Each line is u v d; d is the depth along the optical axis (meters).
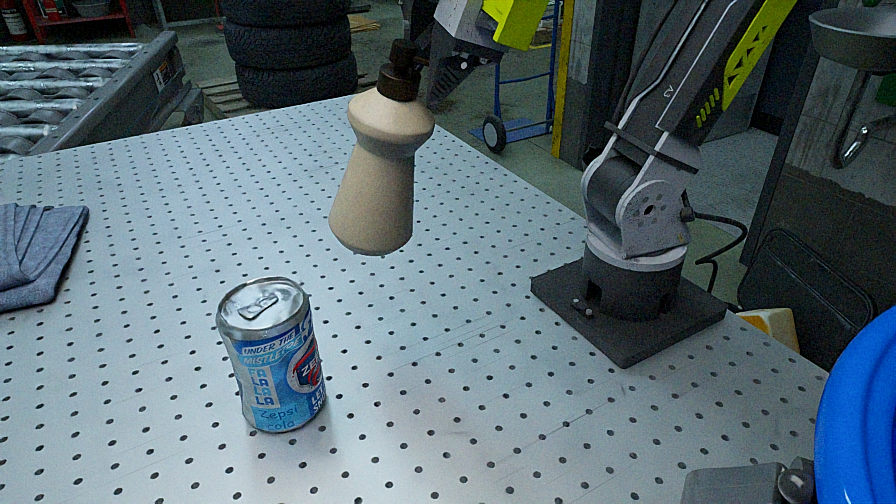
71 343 0.574
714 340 0.560
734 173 2.837
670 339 0.546
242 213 0.781
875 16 1.486
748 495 0.163
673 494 0.425
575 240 0.712
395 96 0.418
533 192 0.818
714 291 2.065
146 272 0.670
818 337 1.604
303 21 3.080
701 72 0.454
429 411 0.492
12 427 0.487
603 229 0.565
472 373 0.528
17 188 0.852
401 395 0.507
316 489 0.437
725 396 0.501
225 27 3.225
